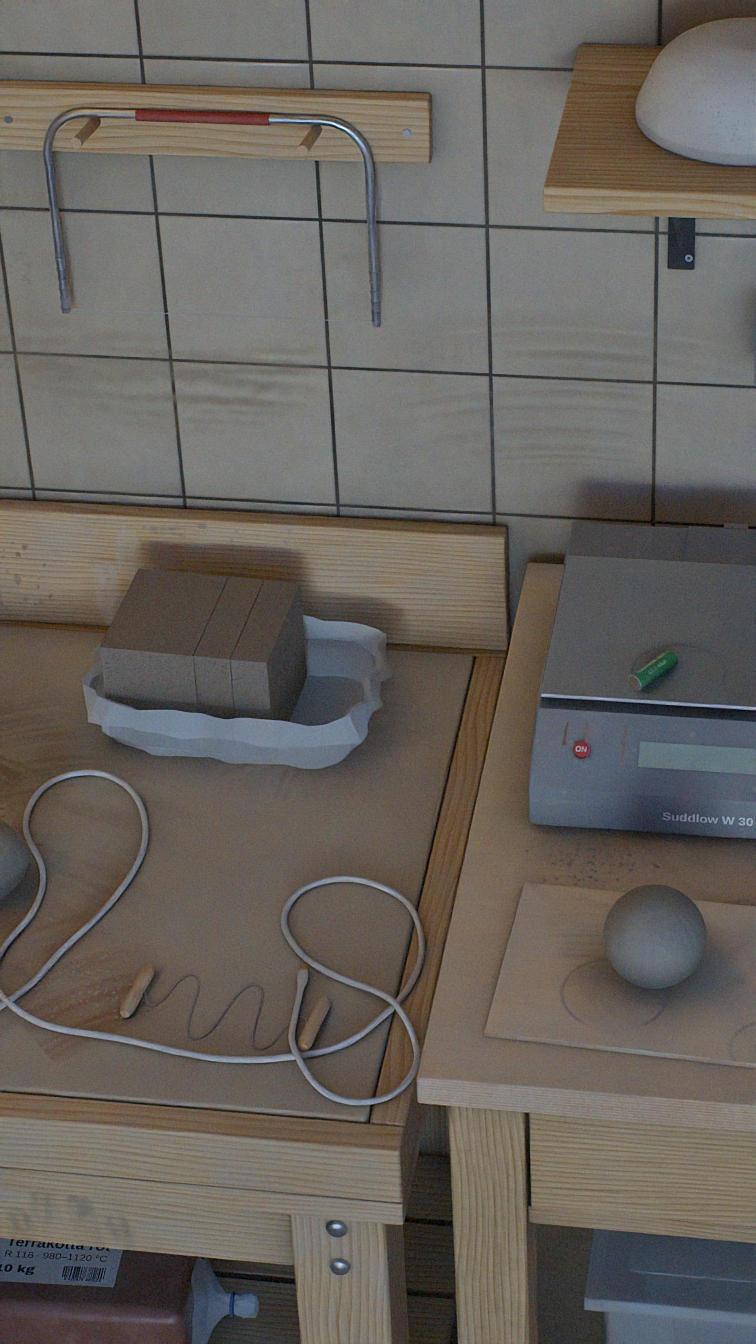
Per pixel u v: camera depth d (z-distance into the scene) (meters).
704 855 2.399
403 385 2.692
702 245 2.558
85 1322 2.802
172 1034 2.398
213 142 2.554
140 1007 2.426
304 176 2.581
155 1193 2.354
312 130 2.511
